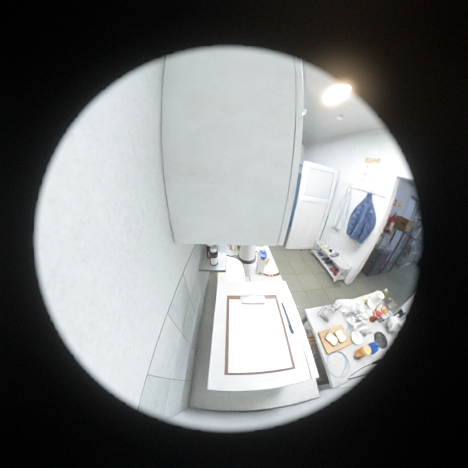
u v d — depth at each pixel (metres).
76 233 0.076
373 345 0.367
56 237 0.054
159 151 0.212
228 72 0.131
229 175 0.246
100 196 0.103
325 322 0.675
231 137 0.207
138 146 0.148
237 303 0.497
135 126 0.127
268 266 1.101
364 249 1.457
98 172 0.092
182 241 0.330
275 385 0.220
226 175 0.246
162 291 0.262
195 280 0.563
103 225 0.112
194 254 0.548
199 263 0.648
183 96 0.158
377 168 1.047
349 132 1.288
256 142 0.210
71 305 0.061
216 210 0.286
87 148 0.069
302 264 2.372
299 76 0.121
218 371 0.268
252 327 0.401
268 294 0.538
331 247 2.319
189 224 0.305
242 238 0.320
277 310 0.458
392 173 0.821
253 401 0.288
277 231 0.307
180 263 0.386
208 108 0.175
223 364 0.289
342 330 0.575
